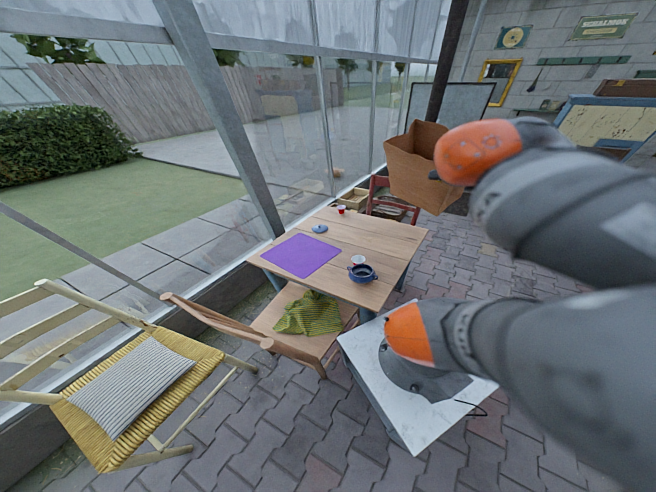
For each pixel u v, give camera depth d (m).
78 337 0.796
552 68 2.888
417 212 1.413
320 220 1.245
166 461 0.934
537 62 2.895
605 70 2.719
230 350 1.307
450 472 0.900
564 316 0.121
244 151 1.065
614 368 0.090
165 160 4.265
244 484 0.879
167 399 0.780
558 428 0.109
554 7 2.541
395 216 2.224
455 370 0.335
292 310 1.004
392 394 0.655
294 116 8.554
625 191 0.165
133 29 0.661
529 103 3.231
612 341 0.095
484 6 2.649
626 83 1.890
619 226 0.161
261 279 1.683
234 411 1.070
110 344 1.012
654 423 0.078
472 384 0.674
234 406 1.086
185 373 0.851
